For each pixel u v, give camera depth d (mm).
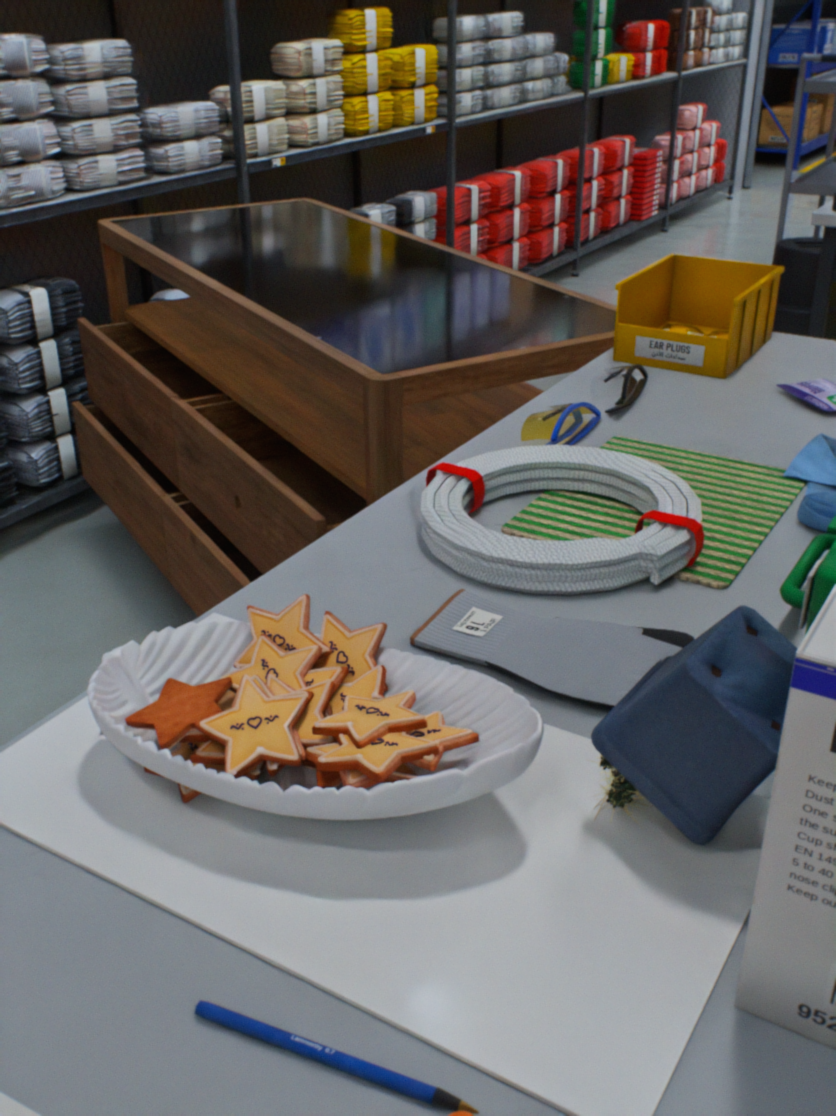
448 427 2046
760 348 1514
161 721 689
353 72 3586
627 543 917
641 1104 502
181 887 623
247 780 615
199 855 645
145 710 702
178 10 3487
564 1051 527
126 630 2518
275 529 1869
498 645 827
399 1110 504
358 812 610
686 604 904
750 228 6386
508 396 2194
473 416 2096
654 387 1375
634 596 916
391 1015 546
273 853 646
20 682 2336
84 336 2695
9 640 2483
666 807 632
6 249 3119
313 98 3440
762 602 906
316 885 623
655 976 566
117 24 3243
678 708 597
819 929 507
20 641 2479
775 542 1001
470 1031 537
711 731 590
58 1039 539
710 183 6865
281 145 3397
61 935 597
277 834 661
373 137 3710
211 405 2234
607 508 1057
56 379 2846
